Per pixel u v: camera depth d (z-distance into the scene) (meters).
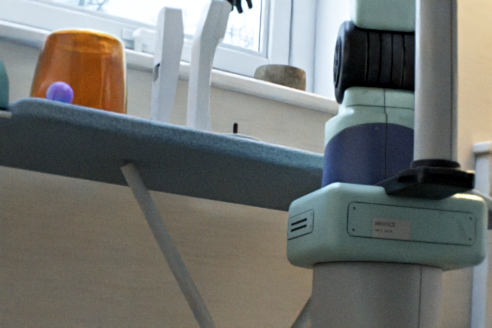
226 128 1.909
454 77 1.155
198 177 1.569
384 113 1.294
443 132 1.135
